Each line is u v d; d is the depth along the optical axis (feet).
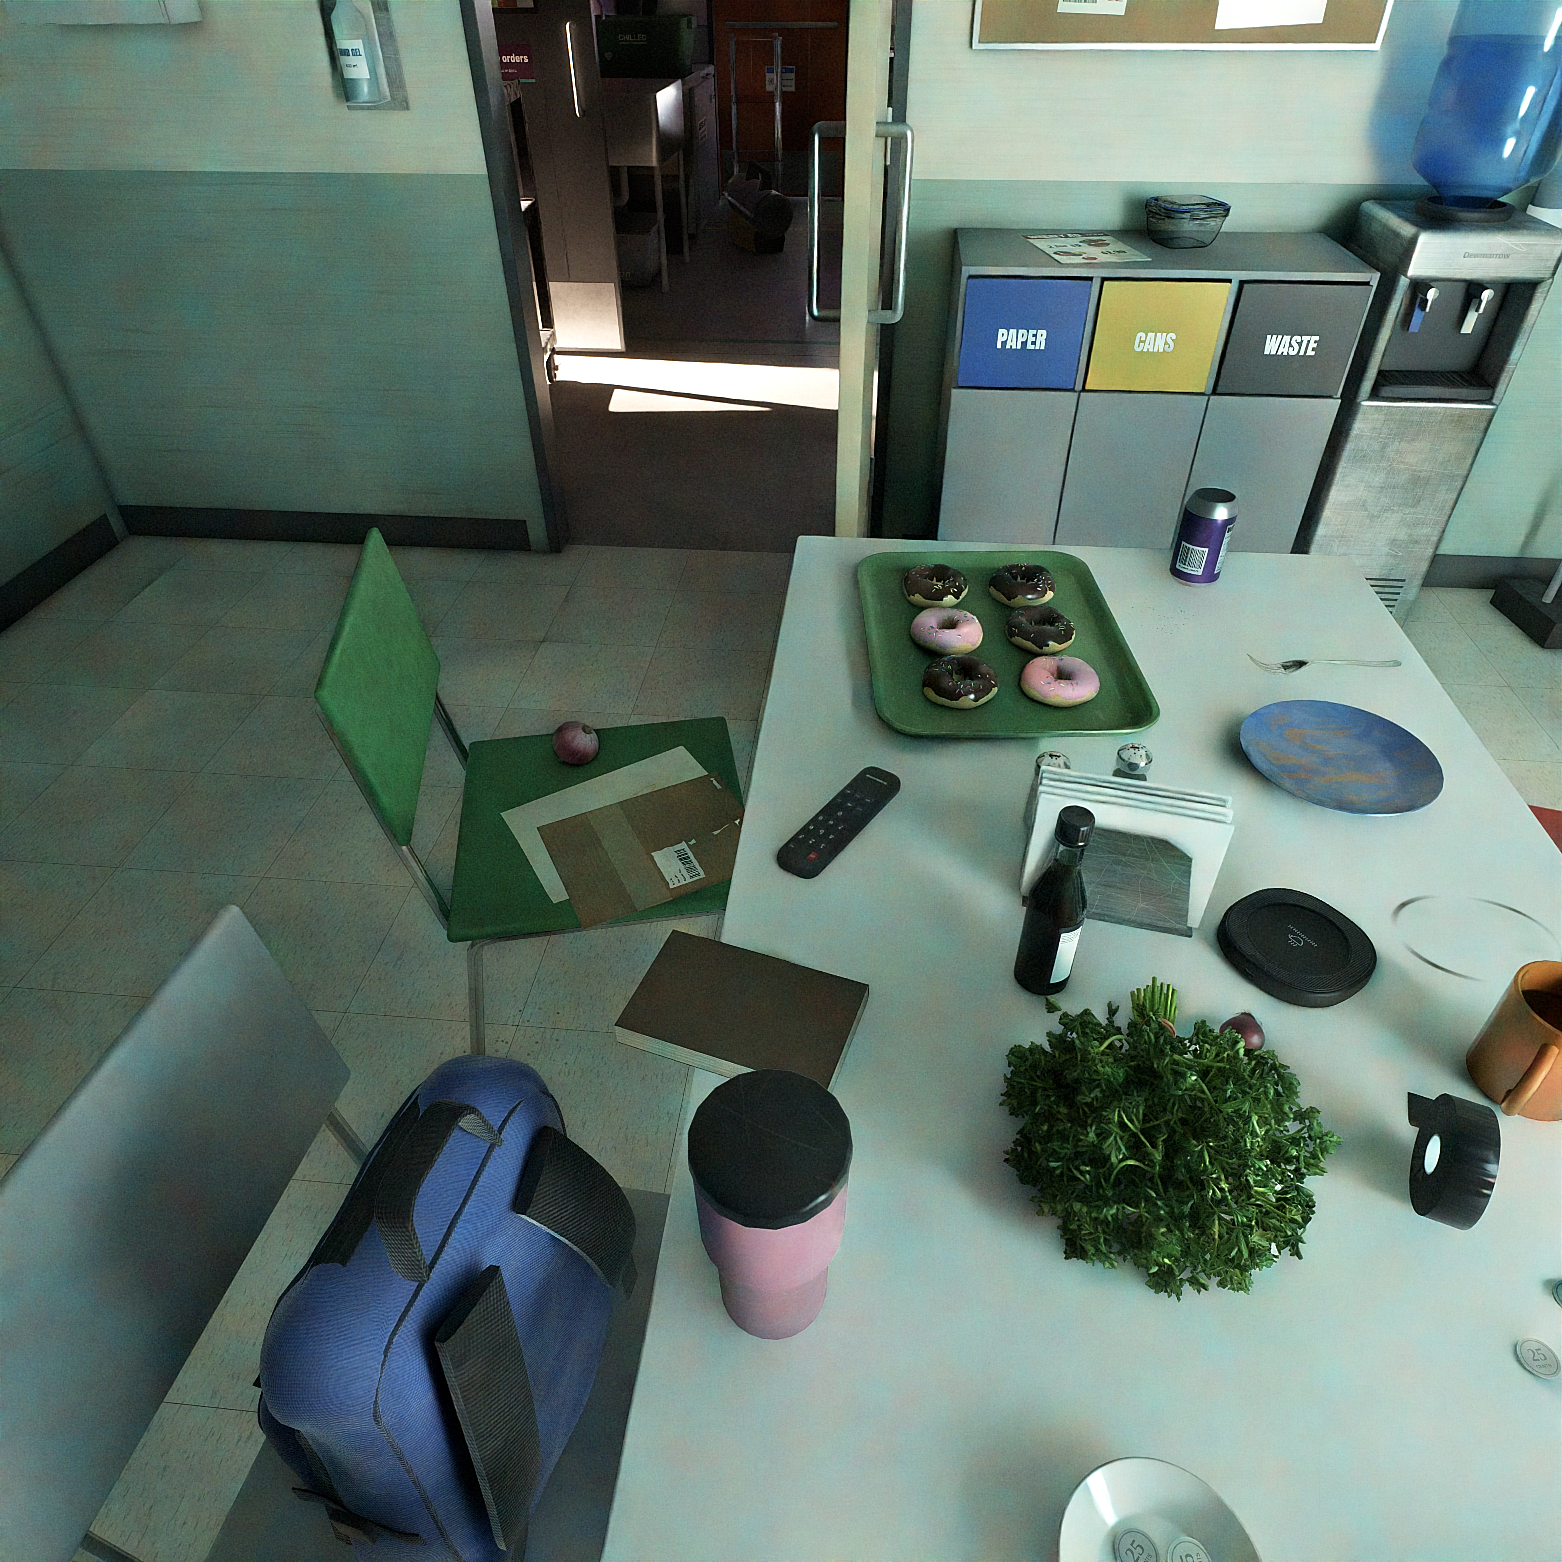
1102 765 3.624
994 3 7.140
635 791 4.982
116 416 9.754
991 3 7.142
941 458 8.307
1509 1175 2.413
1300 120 7.435
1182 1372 2.084
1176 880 2.892
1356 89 7.291
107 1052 2.360
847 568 4.777
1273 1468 1.953
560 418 13.104
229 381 9.431
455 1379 1.918
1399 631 4.317
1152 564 4.793
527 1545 2.637
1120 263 7.132
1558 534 9.158
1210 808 2.784
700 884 4.475
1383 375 7.480
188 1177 2.542
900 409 9.013
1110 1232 2.121
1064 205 7.913
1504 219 6.897
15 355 9.053
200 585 9.715
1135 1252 2.055
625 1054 5.581
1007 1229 2.318
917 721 3.815
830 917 3.064
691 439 12.524
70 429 9.711
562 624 9.123
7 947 6.202
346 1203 2.077
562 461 12.010
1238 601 4.520
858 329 5.732
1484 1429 2.002
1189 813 2.788
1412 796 3.422
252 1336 4.457
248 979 2.753
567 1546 2.635
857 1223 2.331
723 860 4.591
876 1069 2.649
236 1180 2.695
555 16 12.608
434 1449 2.042
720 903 4.421
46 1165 2.178
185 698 8.252
